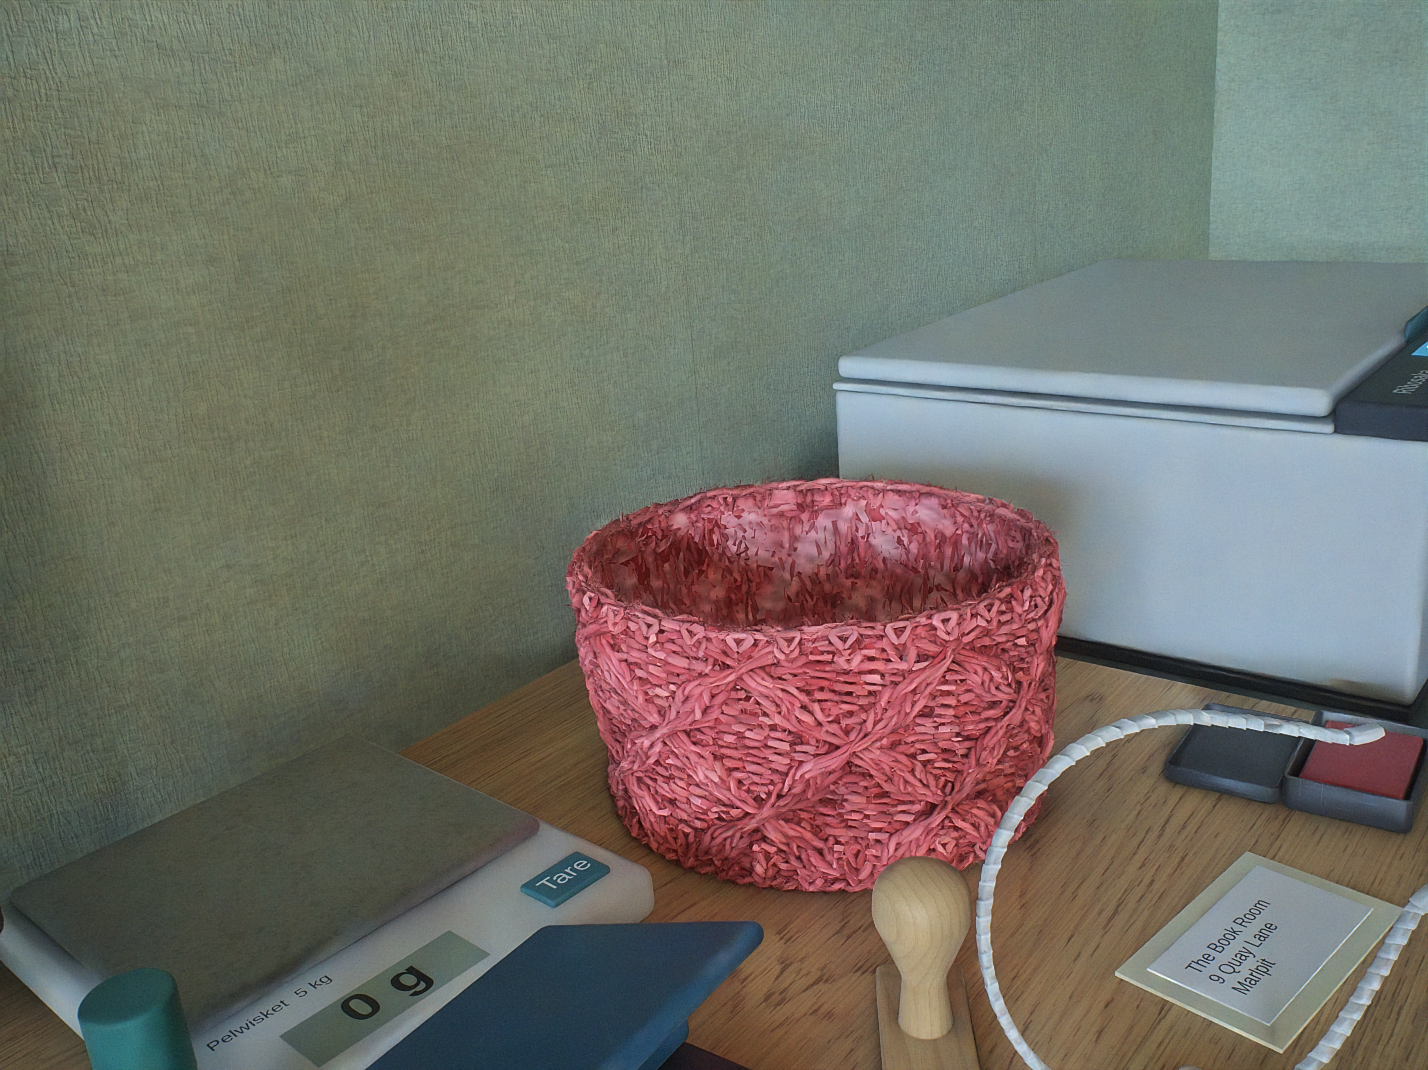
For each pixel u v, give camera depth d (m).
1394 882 0.504
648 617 0.506
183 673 0.636
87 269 0.573
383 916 0.483
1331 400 0.659
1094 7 1.308
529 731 0.685
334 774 0.585
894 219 1.076
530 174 0.763
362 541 0.708
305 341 0.663
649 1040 0.348
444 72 0.706
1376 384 0.674
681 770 0.534
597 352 0.828
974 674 0.495
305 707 0.694
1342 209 1.549
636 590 0.638
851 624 0.483
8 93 0.538
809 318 1.002
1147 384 0.713
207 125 0.606
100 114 0.568
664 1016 0.354
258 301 0.639
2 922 0.367
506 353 0.769
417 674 0.751
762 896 0.529
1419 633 0.663
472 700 0.787
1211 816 0.557
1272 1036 0.429
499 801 0.568
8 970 0.523
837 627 0.482
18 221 0.548
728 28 0.881
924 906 0.398
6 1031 0.487
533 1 0.746
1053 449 0.757
